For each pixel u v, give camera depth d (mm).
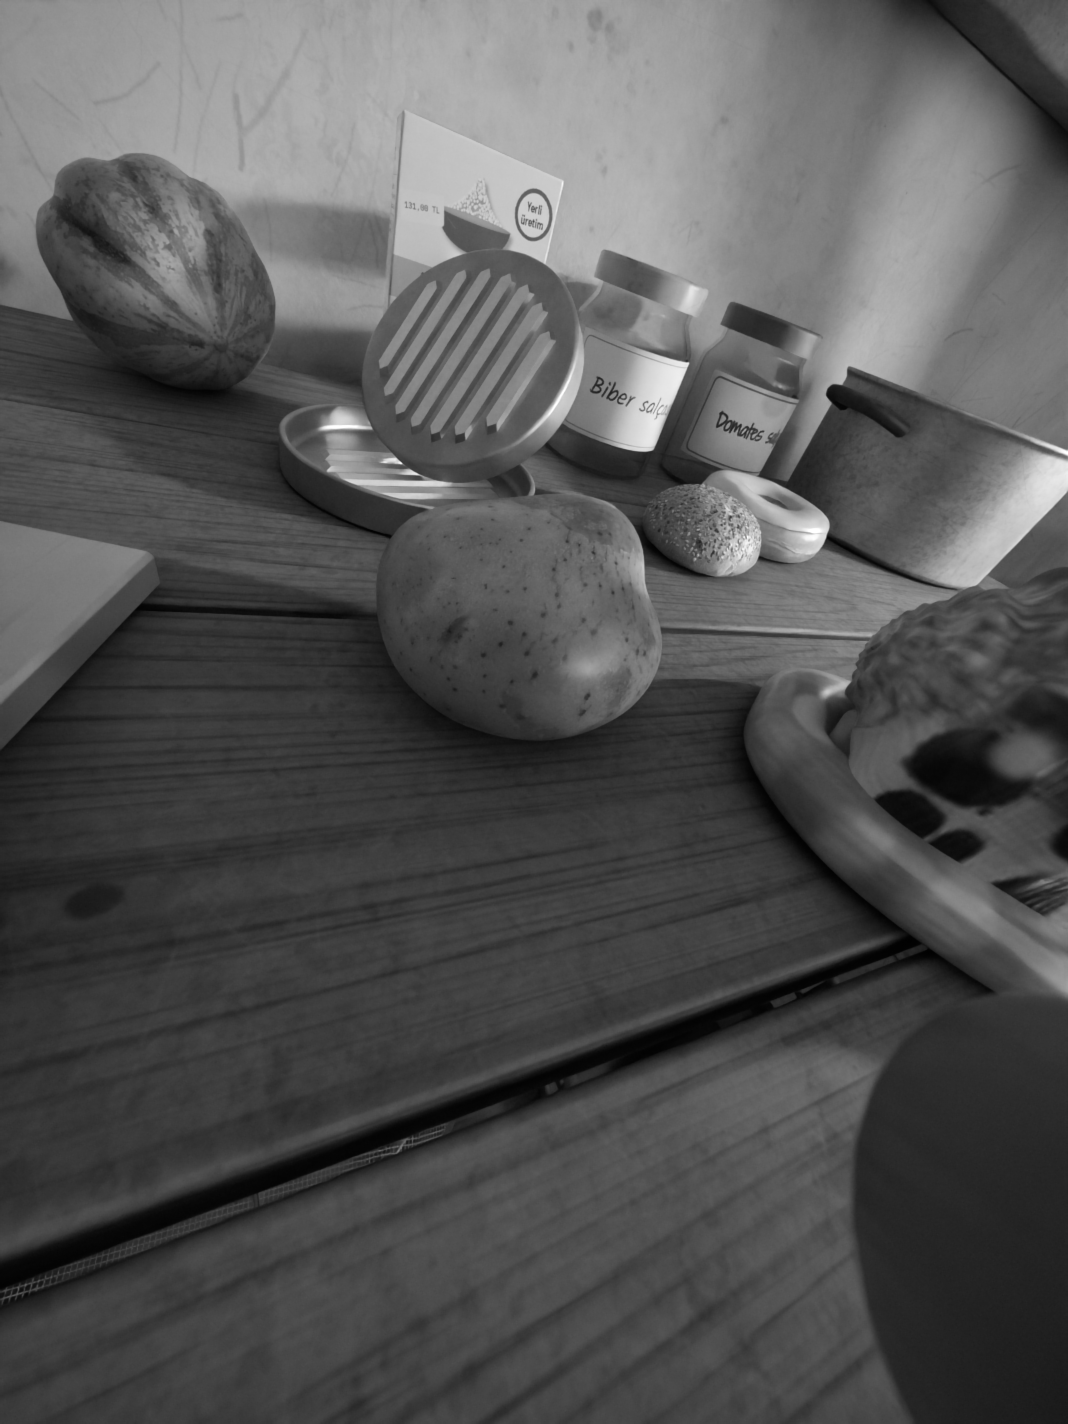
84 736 119
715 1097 101
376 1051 91
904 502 387
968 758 127
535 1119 90
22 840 100
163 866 104
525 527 130
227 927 99
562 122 336
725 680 219
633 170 364
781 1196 92
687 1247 84
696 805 159
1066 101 397
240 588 172
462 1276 75
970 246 479
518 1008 103
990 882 136
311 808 122
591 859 134
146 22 263
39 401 228
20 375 240
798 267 443
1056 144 442
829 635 291
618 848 139
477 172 265
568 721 134
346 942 103
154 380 279
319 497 221
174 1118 78
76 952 90
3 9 248
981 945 129
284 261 339
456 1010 100
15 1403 58
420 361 257
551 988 108
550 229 288
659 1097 98
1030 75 383
